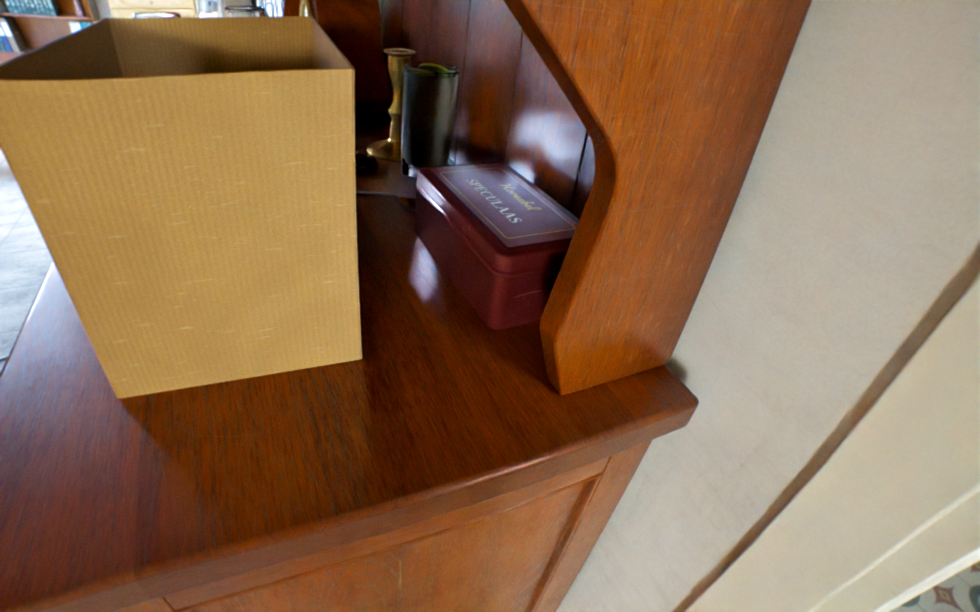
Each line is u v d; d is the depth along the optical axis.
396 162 0.715
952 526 0.246
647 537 0.515
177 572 0.244
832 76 0.269
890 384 0.264
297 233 0.305
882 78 0.245
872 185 0.261
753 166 0.333
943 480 0.244
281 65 0.463
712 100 0.265
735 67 0.257
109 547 0.242
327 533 0.278
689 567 0.459
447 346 0.410
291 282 0.324
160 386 0.331
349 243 0.323
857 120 0.262
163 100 0.231
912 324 0.254
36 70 0.254
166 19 0.400
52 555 0.234
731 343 0.379
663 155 0.275
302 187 0.289
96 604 0.232
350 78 0.262
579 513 0.488
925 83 0.228
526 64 0.512
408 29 0.814
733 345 0.378
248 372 0.354
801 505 0.329
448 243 0.471
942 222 0.233
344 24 0.840
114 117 0.226
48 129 0.217
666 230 0.314
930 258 0.241
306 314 0.343
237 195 0.276
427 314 0.440
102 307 0.281
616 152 0.260
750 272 0.352
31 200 0.232
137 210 0.257
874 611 0.292
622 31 0.218
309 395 0.351
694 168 0.292
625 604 0.572
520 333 0.433
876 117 0.252
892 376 0.268
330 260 0.326
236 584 0.318
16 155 0.218
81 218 0.247
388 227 0.557
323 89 0.260
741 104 0.276
